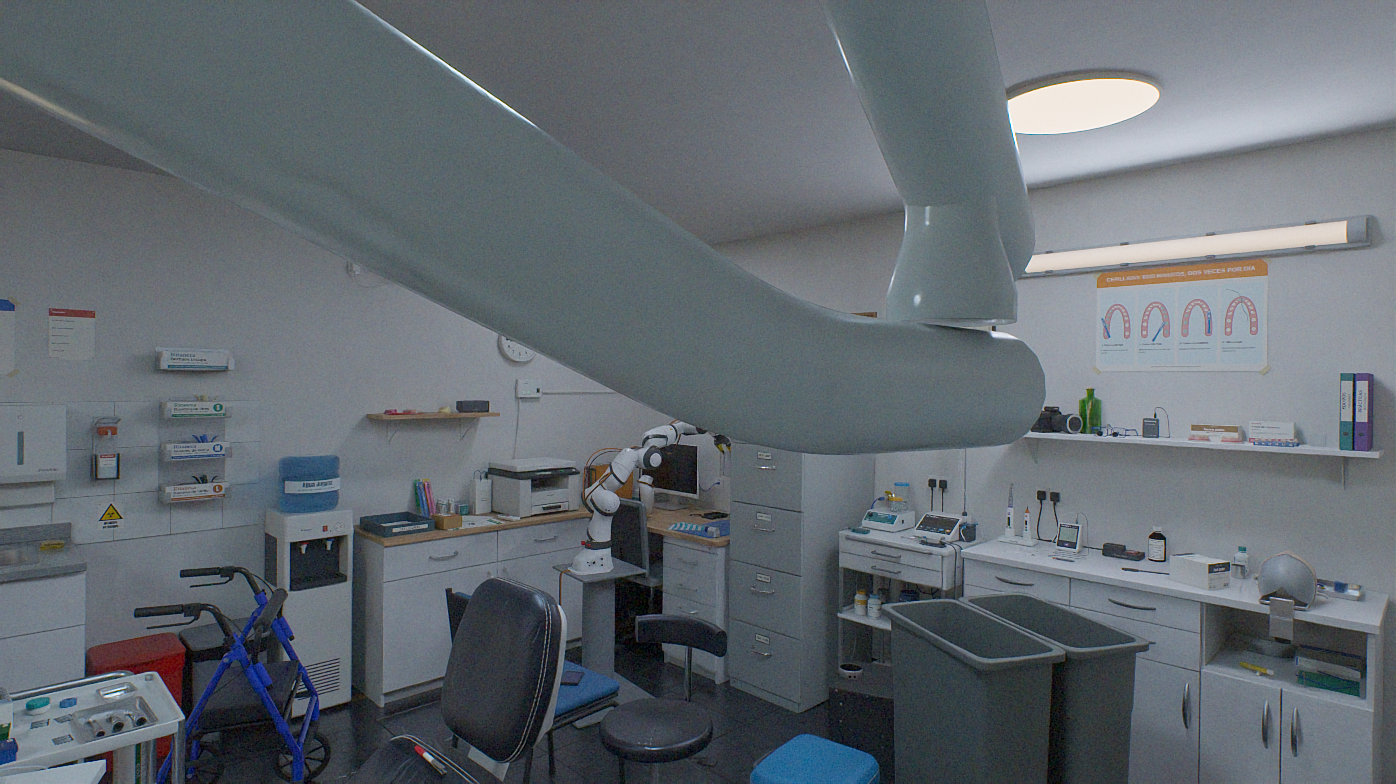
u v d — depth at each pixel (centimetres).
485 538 388.5
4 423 284.2
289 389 366.3
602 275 18.5
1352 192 258.7
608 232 18.5
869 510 367.7
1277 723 234.9
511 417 453.3
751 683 371.9
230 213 347.7
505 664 98.4
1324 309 263.9
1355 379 242.2
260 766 298.5
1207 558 260.4
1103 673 198.2
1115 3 172.2
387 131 15.3
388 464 400.9
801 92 227.1
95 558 314.3
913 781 218.0
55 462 294.8
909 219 31.6
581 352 19.8
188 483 335.8
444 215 16.4
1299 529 268.6
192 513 337.8
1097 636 217.8
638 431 524.5
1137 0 170.7
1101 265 312.7
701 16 180.5
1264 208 276.3
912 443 28.1
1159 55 199.0
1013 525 326.6
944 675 202.0
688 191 347.3
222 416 334.6
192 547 338.6
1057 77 214.0
